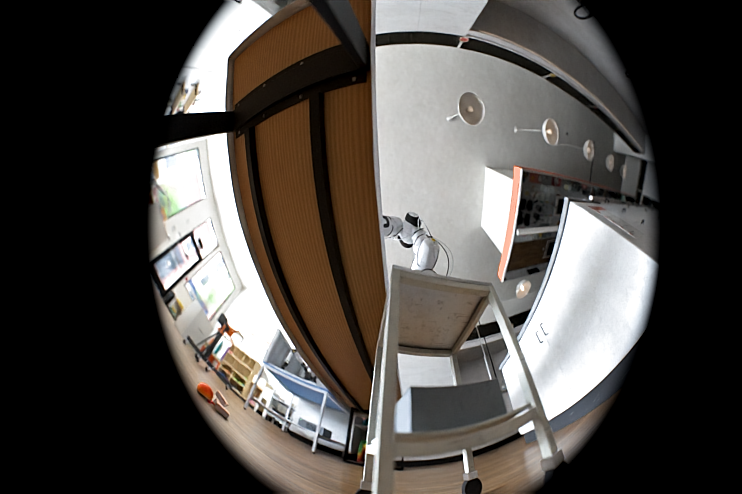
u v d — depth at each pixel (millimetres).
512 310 4182
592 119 2314
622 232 280
